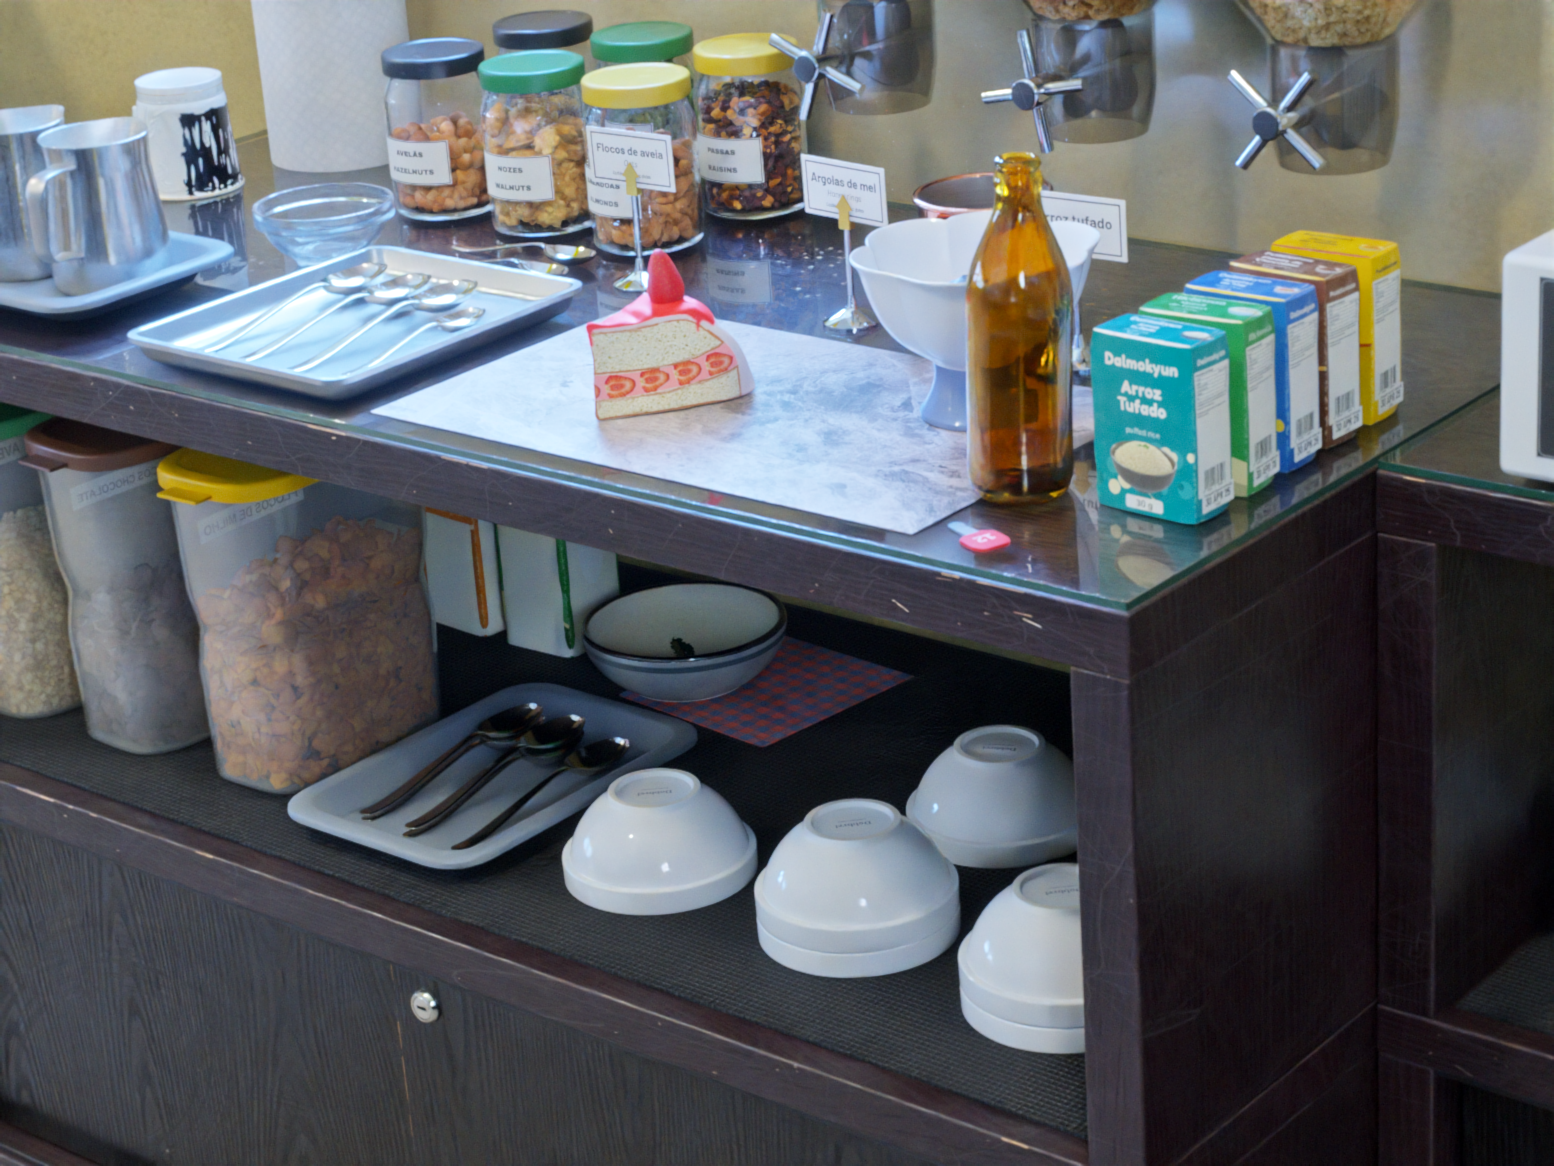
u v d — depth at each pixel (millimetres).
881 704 2543
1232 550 1845
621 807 2263
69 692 2631
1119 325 1871
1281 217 2324
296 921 2342
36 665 2610
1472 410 2026
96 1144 2677
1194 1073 1921
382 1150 2427
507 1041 2253
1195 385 1835
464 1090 2302
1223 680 1862
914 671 2597
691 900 2245
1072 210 2105
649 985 2158
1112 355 1863
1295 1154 2037
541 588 2657
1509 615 2029
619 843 2251
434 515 2711
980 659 2610
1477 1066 2043
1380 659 1989
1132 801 1812
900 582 1867
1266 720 1908
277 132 2739
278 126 2735
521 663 2664
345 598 2458
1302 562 1905
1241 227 2348
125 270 2407
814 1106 2058
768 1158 2121
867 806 2201
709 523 1949
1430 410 2036
